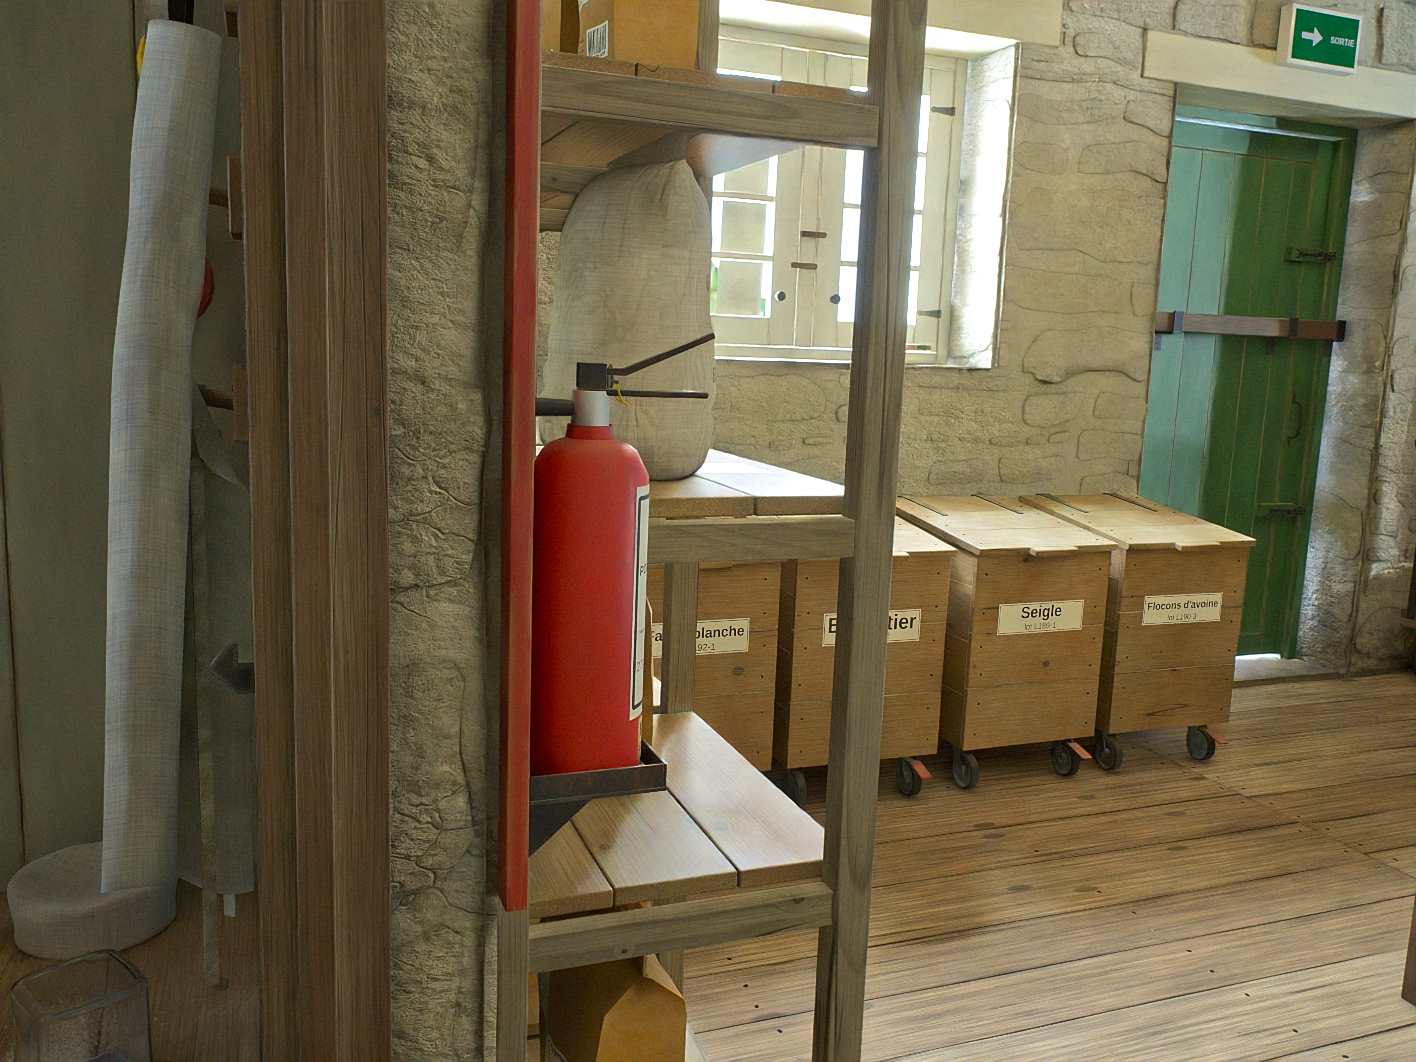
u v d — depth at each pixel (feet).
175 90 3.243
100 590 5.228
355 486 2.898
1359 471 14.606
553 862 4.205
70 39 4.854
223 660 2.895
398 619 3.160
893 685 9.862
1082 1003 7.093
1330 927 8.179
